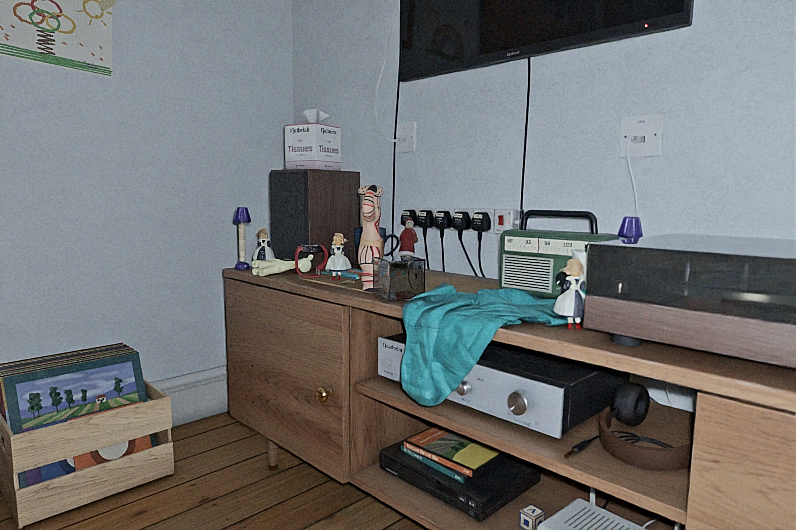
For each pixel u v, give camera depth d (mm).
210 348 1848
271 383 1335
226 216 1839
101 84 1529
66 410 1377
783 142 946
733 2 980
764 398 588
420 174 1562
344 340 1118
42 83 1430
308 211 1435
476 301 967
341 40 1756
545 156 1274
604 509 1049
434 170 1523
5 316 1427
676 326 668
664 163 1088
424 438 1181
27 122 1416
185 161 1720
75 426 1273
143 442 1460
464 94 1425
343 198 1528
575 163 1223
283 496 1366
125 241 1618
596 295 744
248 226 1902
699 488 645
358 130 1736
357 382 1147
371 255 1108
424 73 1395
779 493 587
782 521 587
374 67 1658
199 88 1727
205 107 1748
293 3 1922
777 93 945
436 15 1349
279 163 1963
